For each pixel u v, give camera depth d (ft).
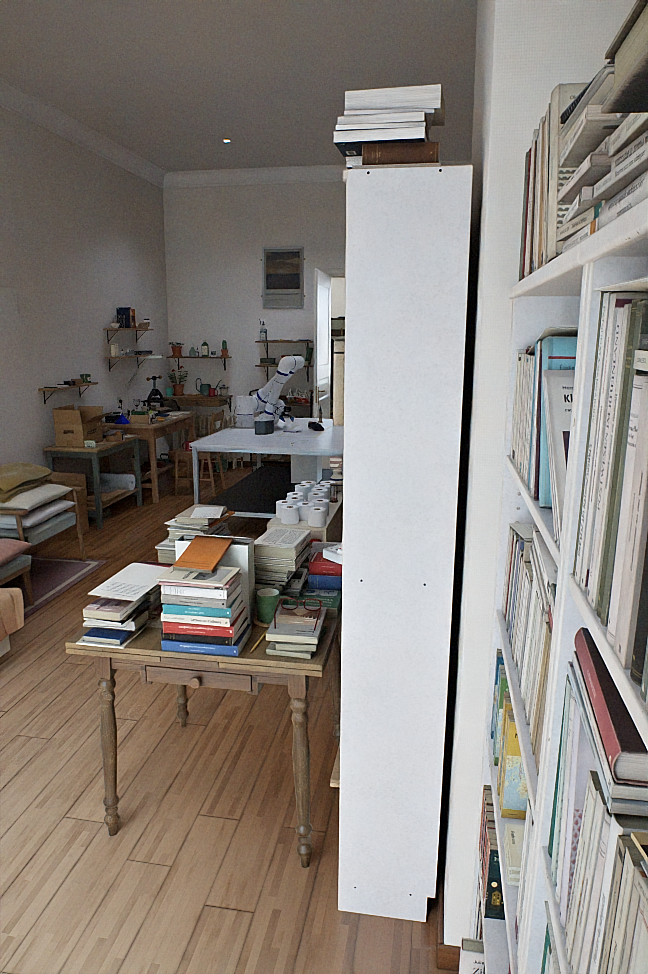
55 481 17.820
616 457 1.878
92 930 6.235
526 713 3.493
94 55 14.736
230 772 8.587
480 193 5.302
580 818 2.222
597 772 2.027
